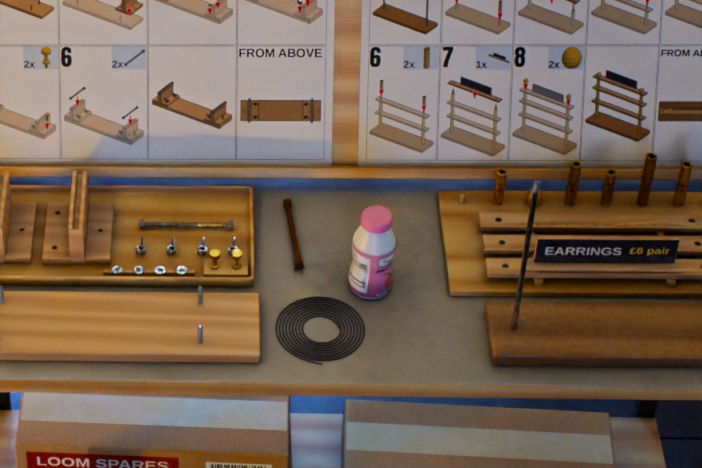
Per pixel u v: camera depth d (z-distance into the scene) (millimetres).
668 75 2148
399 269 2104
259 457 2434
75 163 2217
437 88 2169
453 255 2105
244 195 2195
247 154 2202
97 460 2466
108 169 2203
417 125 2181
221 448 2441
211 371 2006
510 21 2144
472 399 2964
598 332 2003
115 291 2097
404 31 2154
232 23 2164
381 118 2181
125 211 2184
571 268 2064
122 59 2183
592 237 2046
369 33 2158
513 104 2168
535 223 2117
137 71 2185
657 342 1990
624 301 2056
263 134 2195
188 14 2165
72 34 2179
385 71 2167
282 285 2094
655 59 2145
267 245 2140
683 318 2013
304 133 2191
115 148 2210
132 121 2200
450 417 2561
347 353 2017
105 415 2488
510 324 2016
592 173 2169
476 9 2143
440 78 2165
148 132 2203
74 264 2124
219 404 2494
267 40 2167
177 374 2005
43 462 2478
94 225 2154
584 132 2171
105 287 2102
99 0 2167
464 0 2141
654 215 2119
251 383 1996
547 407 2946
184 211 2180
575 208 2152
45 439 2463
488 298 2067
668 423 2914
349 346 2022
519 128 2174
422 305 2063
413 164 2193
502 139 2179
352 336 2033
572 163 2120
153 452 2445
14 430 2673
